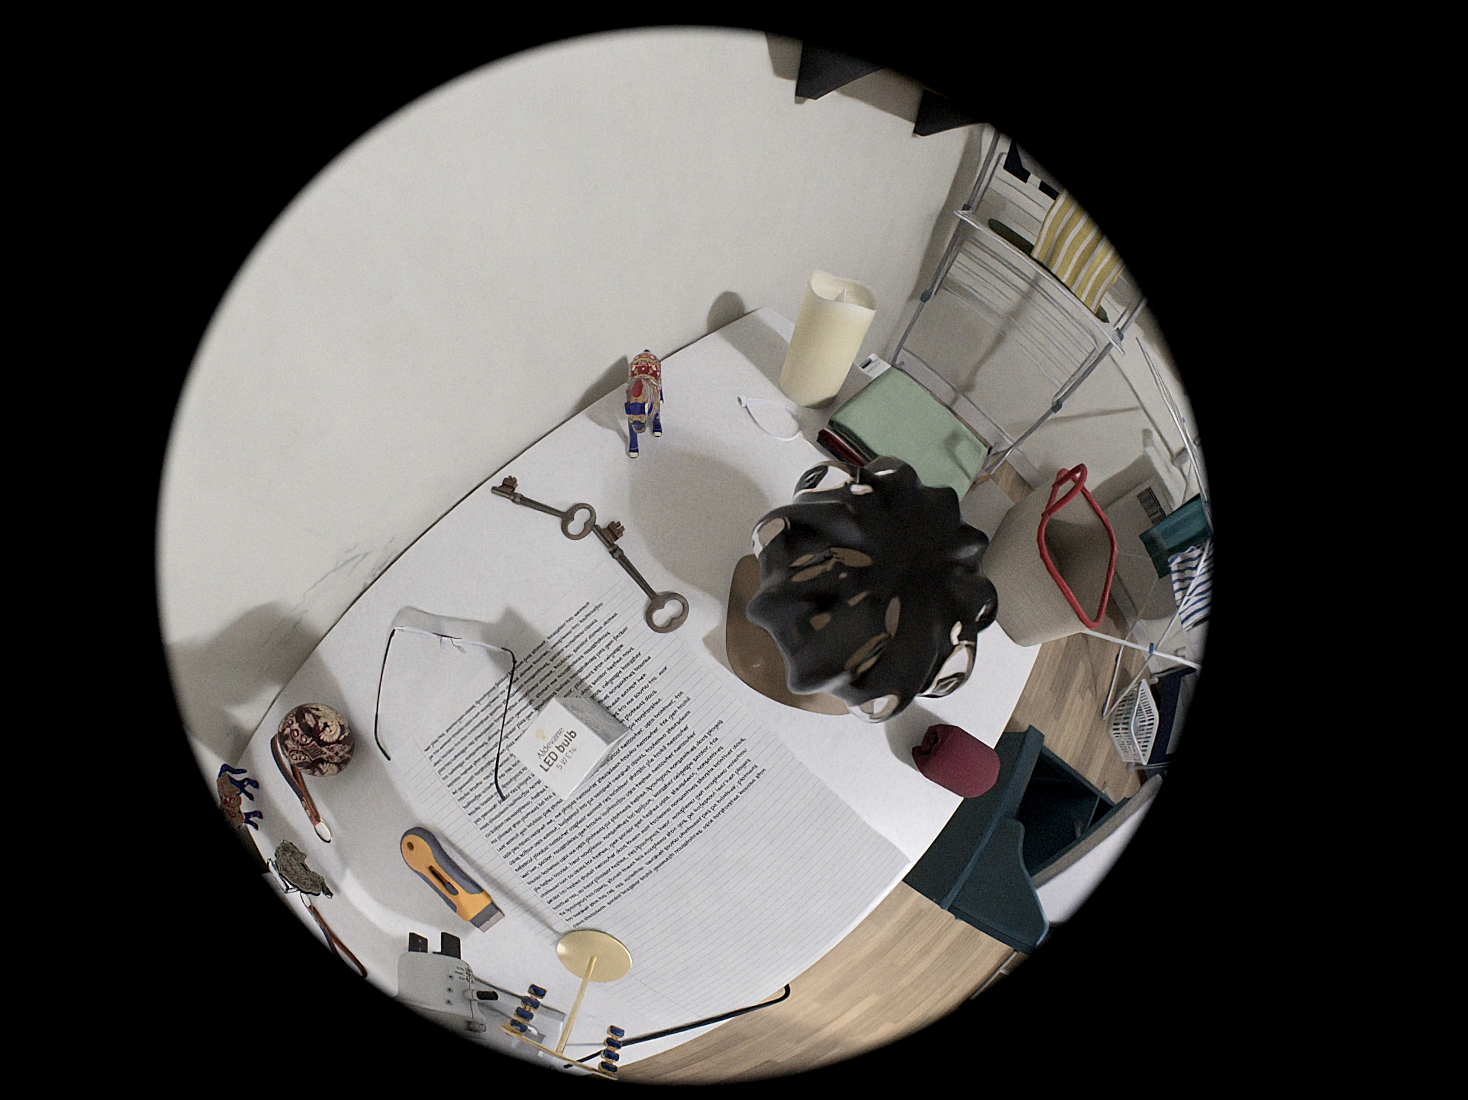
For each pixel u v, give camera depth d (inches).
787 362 15.40
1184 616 17.07
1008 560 11.28
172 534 3.88
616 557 13.17
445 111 3.39
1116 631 42.12
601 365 15.71
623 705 11.68
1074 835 18.74
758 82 6.69
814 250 19.07
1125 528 35.36
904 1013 20.00
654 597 12.79
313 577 10.55
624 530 13.95
